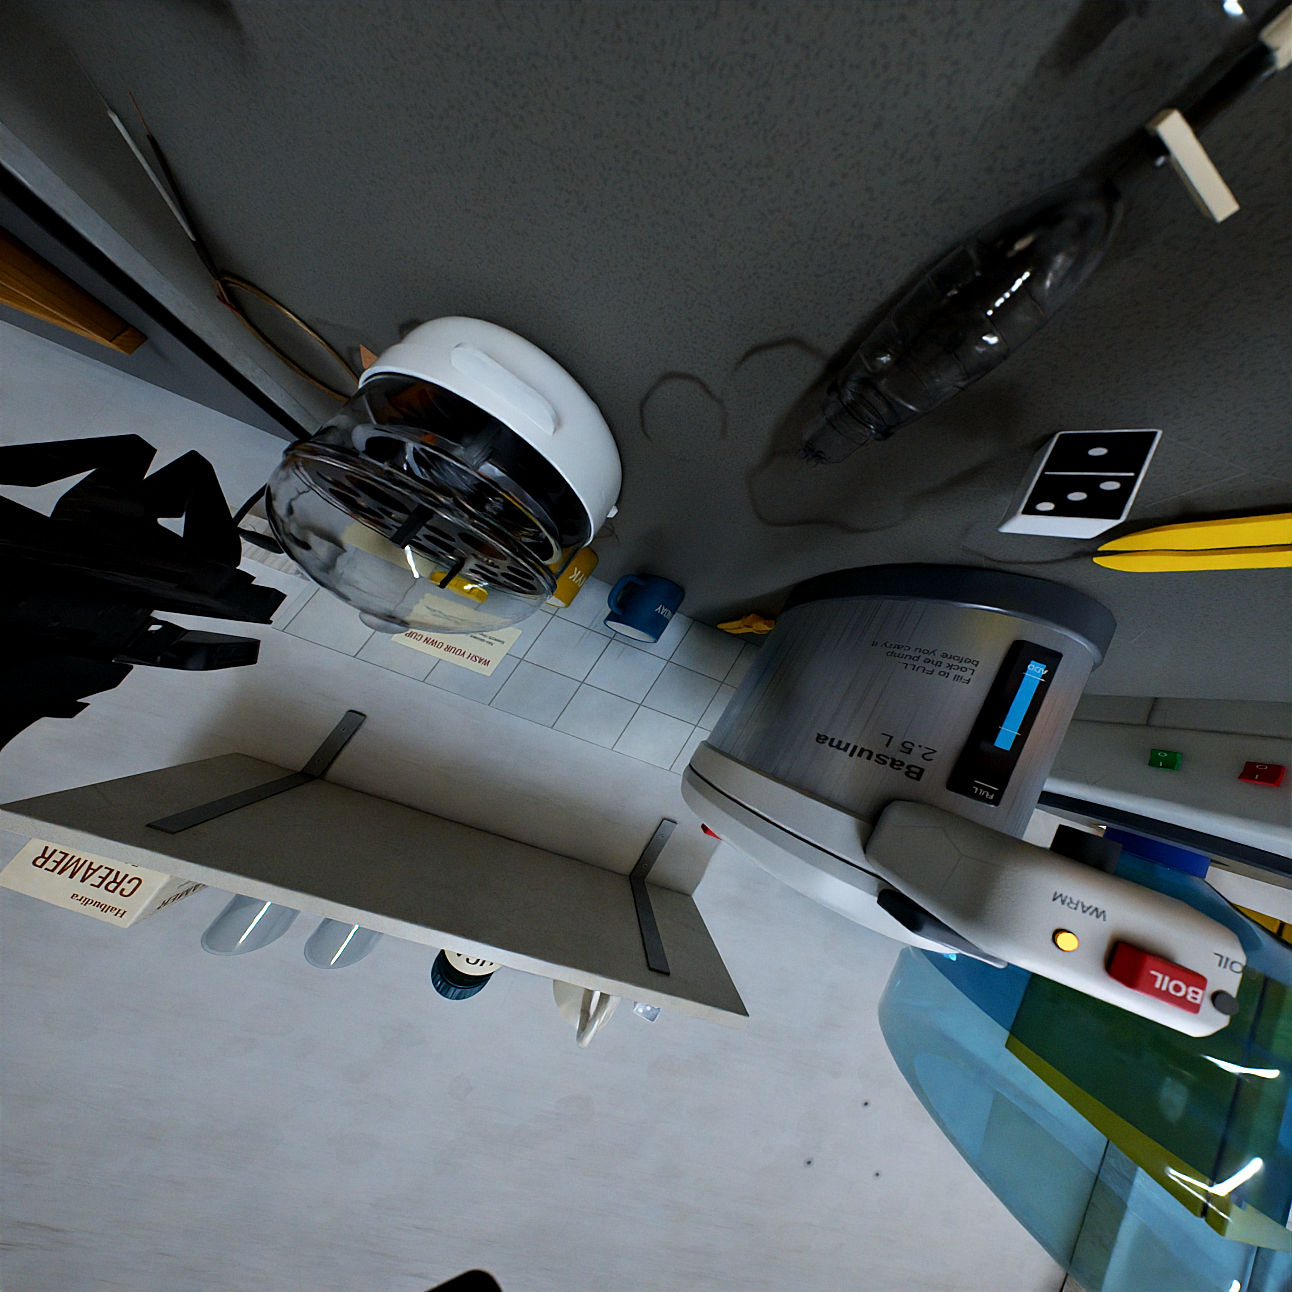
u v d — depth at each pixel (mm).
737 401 145
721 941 475
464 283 140
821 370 122
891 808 149
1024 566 174
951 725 163
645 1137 440
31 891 273
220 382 307
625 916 377
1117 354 92
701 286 111
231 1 90
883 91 69
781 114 76
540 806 453
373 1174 392
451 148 102
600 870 449
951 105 68
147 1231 358
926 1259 483
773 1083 470
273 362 251
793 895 496
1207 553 126
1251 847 263
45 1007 360
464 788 440
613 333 137
